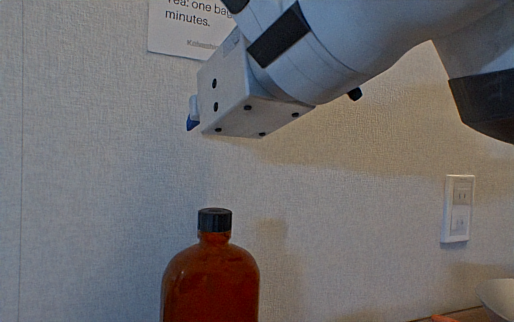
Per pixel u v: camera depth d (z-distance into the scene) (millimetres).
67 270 349
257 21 200
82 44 340
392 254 538
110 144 357
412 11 148
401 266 548
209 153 403
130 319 379
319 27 175
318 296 484
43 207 336
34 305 340
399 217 538
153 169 377
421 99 540
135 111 365
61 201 343
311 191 466
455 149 582
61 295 349
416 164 546
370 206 512
